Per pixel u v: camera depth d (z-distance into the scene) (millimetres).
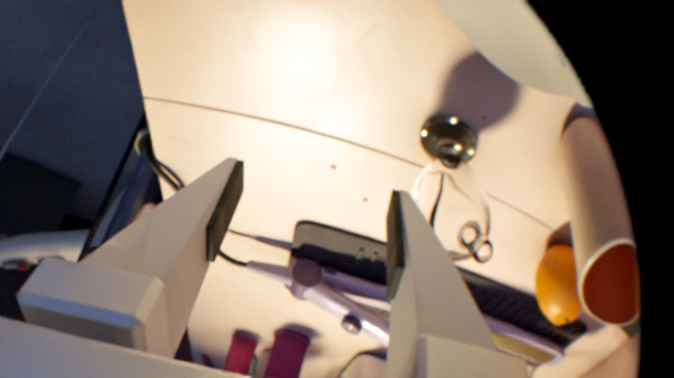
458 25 122
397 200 106
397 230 98
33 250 520
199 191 109
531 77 89
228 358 599
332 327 479
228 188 114
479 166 200
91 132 1732
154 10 200
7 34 1315
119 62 1327
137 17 207
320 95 215
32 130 1835
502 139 173
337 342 511
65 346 69
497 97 152
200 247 103
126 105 1519
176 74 240
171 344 97
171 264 88
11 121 1813
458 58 147
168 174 337
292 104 230
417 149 216
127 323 75
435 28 140
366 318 336
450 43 142
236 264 382
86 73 1419
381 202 272
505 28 88
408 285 84
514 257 247
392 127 212
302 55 195
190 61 227
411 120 200
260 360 625
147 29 214
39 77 1499
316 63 196
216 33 202
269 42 196
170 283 87
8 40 1344
